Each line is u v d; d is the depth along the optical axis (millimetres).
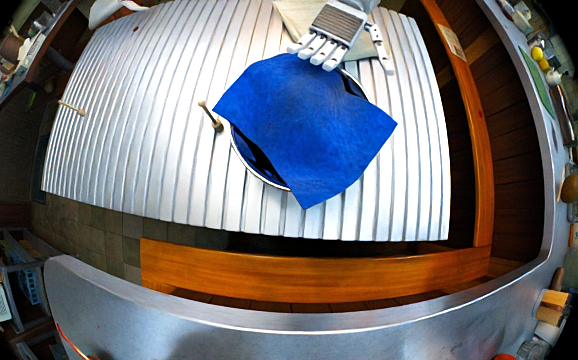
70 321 147
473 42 463
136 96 393
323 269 468
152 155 384
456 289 422
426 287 458
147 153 378
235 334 154
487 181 489
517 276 158
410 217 363
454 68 548
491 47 373
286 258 472
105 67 409
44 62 934
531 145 295
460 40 540
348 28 253
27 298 487
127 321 152
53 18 269
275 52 400
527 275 150
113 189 374
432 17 576
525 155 327
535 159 281
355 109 307
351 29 252
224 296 464
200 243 1100
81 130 387
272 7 421
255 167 296
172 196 369
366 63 399
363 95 304
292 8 409
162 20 422
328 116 284
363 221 363
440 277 460
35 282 590
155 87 394
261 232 374
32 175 1150
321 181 292
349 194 368
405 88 393
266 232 362
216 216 365
